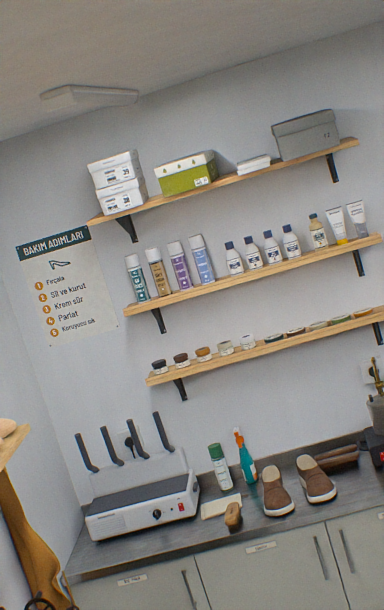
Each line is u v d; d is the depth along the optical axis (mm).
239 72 3787
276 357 3997
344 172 3836
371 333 3953
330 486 3607
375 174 3830
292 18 2279
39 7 1040
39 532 3588
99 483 4012
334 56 3753
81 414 4096
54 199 3928
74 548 3893
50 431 4062
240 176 3564
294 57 3764
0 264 3994
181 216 3910
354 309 3939
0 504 3263
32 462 3733
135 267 3841
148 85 3245
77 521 4075
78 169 3899
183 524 3799
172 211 3908
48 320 4023
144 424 4087
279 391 4024
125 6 1237
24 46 1313
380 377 3936
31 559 3273
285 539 3590
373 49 3739
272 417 4047
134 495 3914
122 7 1237
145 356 4030
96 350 4038
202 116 3829
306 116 3525
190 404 4058
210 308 3975
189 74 3357
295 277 3929
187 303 3977
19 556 3294
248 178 3864
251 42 2687
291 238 3790
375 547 3575
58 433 4119
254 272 3770
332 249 3734
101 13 1232
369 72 3757
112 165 3566
